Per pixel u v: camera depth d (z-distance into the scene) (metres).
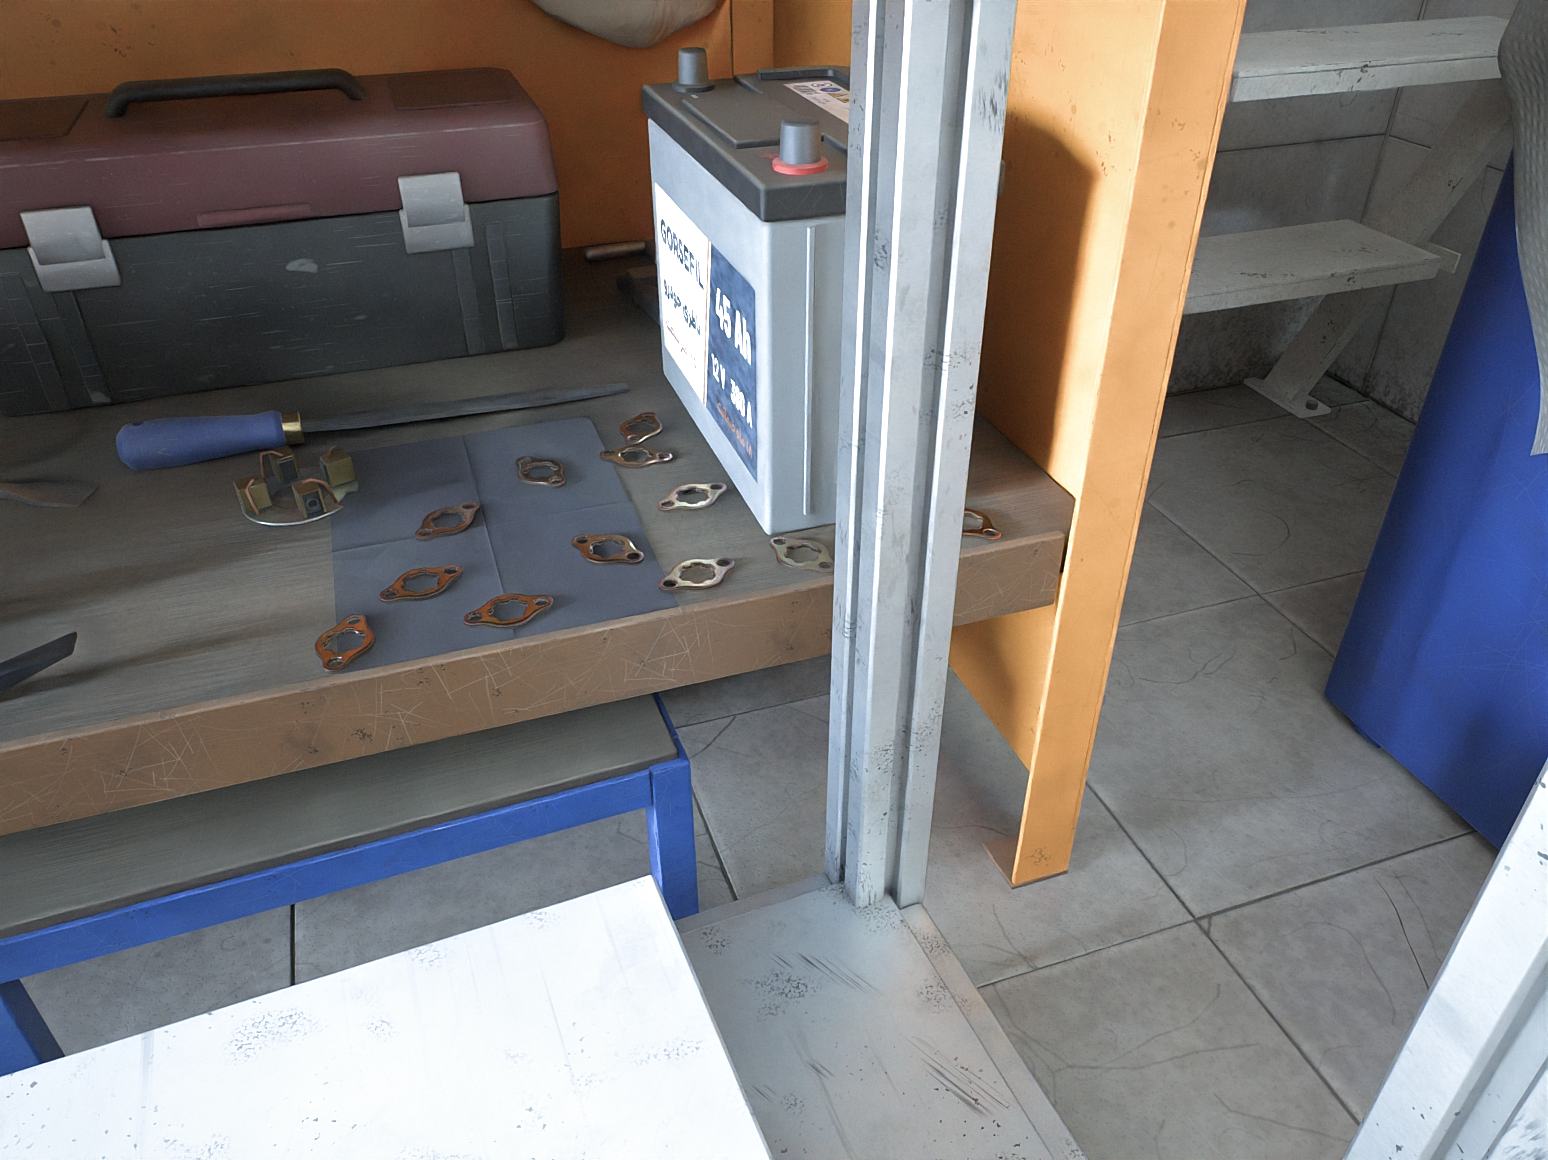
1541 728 0.744
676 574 0.614
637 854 0.812
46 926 0.560
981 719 0.928
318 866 0.595
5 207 0.704
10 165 0.696
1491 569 0.758
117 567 0.628
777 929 0.575
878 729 0.520
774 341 0.584
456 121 0.766
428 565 0.627
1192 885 0.788
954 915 0.767
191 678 0.549
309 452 0.735
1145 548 1.135
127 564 0.630
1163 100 0.501
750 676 0.974
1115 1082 0.668
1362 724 0.894
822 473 0.638
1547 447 0.688
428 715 0.554
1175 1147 0.636
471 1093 0.395
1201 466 1.272
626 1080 0.399
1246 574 1.098
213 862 0.584
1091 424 0.587
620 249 1.008
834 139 0.592
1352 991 0.718
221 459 0.728
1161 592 1.073
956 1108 0.497
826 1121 0.493
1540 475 0.712
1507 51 0.651
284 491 0.695
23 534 0.656
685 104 0.662
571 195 1.038
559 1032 0.415
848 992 0.545
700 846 0.818
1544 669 0.734
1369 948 0.745
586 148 1.021
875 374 0.429
